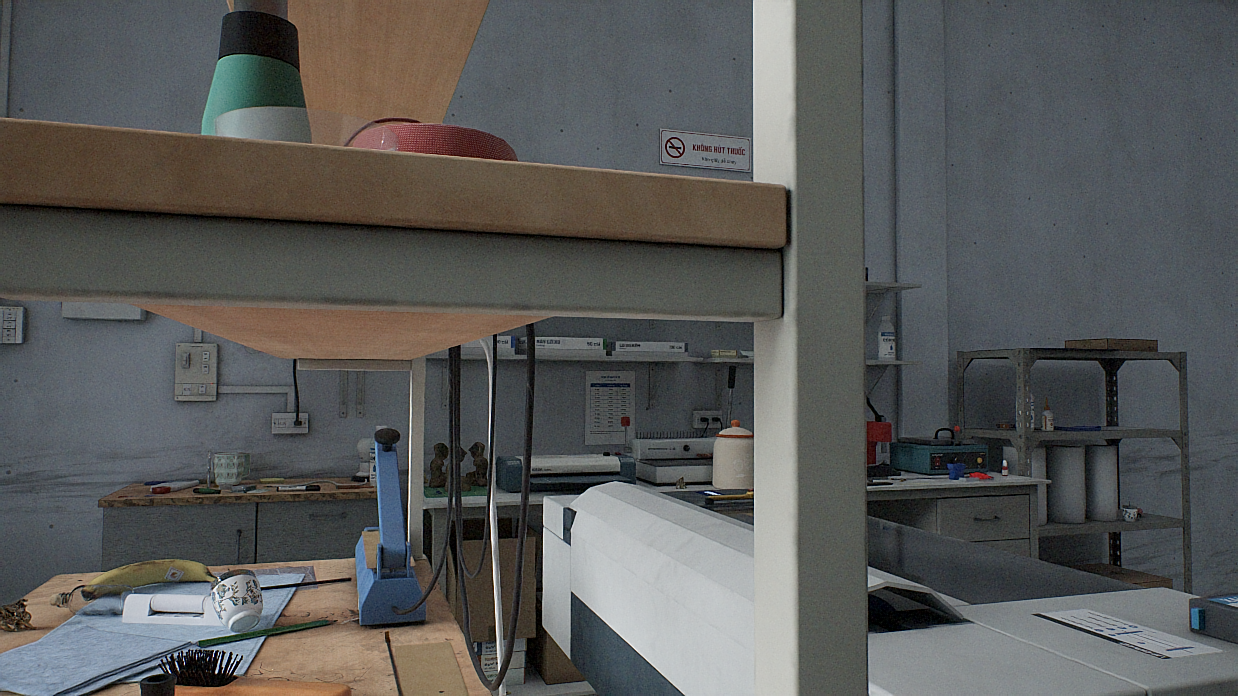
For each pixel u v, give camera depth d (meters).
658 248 0.230
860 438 0.243
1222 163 4.558
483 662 2.744
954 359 3.965
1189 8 4.531
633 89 3.526
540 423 3.344
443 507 2.580
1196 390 4.429
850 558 0.240
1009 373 4.060
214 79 0.579
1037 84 4.188
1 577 2.769
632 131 3.516
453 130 0.455
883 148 3.893
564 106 3.430
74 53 2.898
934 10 3.966
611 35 3.506
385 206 0.205
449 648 1.025
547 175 0.218
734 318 0.240
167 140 0.191
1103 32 4.336
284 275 0.201
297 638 1.063
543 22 3.418
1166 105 4.449
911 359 3.844
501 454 3.292
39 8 2.871
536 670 2.917
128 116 2.941
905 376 3.831
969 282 4.010
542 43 3.413
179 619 1.113
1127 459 4.264
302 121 0.591
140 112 2.953
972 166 4.044
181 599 1.121
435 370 3.228
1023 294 4.106
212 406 2.984
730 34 3.676
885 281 3.866
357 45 0.856
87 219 0.189
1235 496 4.483
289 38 0.593
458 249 0.214
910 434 3.826
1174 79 4.475
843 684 0.238
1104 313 4.258
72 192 0.184
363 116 1.087
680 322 3.546
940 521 3.167
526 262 0.219
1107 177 4.302
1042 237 4.157
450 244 0.213
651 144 3.540
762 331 0.254
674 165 3.568
